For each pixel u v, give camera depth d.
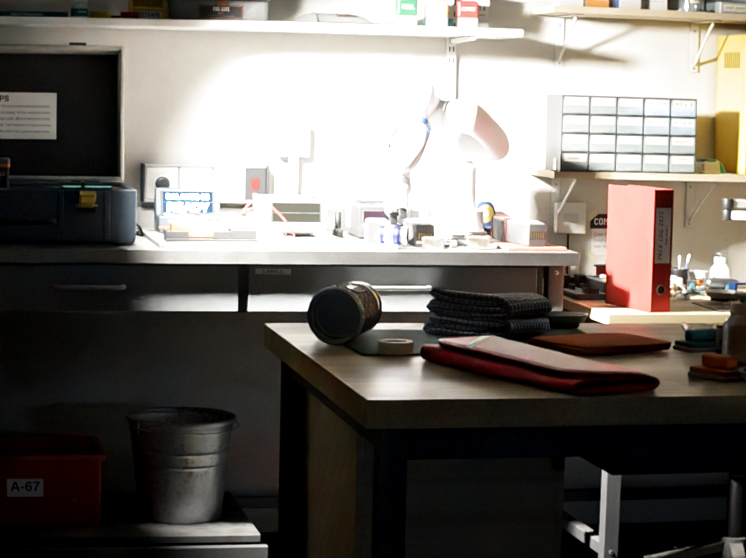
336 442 3.317
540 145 5.611
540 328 3.497
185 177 5.359
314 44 5.453
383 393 2.802
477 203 5.461
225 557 4.865
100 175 5.175
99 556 4.801
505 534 3.222
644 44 5.646
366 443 3.160
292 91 5.453
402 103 5.011
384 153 4.923
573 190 5.643
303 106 5.463
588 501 5.742
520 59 5.575
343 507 3.258
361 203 5.319
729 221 5.749
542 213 5.631
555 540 3.241
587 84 5.622
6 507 4.901
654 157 5.412
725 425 2.891
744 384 2.965
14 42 5.285
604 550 4.963
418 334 3.488
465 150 5.249
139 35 5.353
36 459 4.895
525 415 2.789
